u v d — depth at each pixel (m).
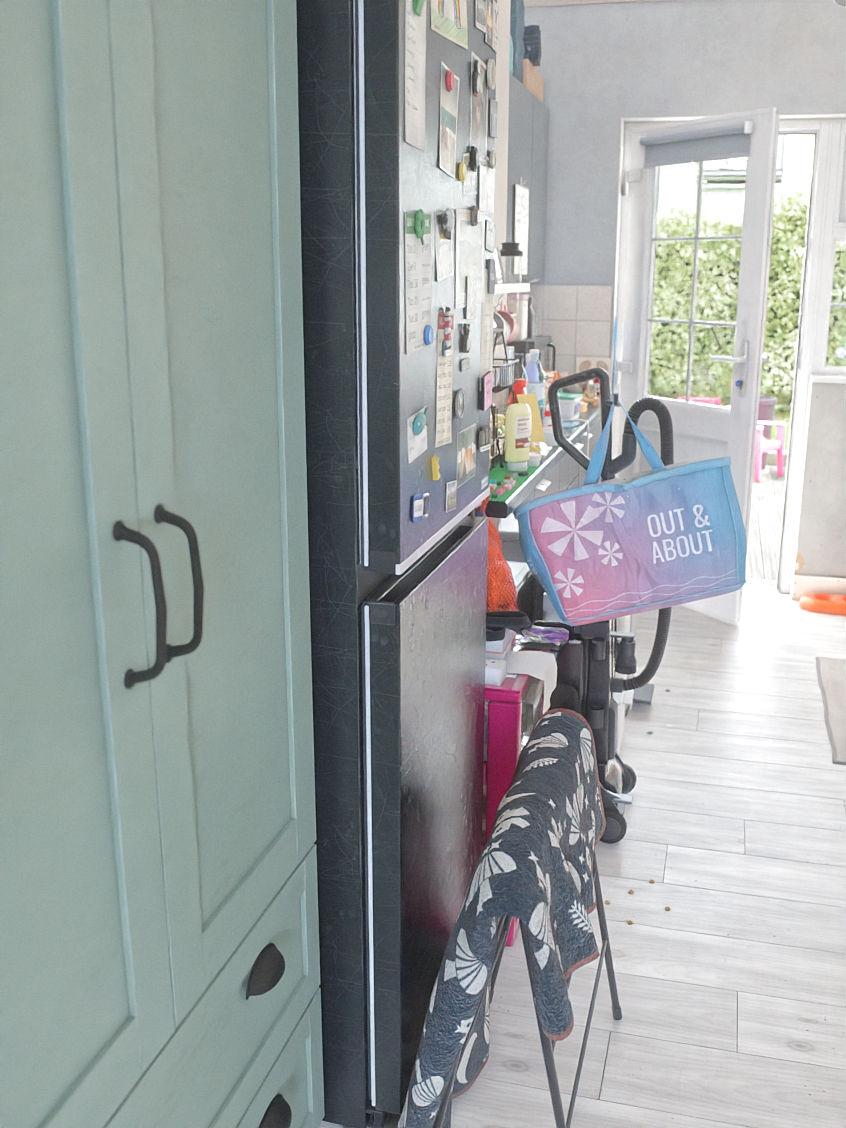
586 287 4.820
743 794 3.072
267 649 1.414
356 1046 1.769
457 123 1.663
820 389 4.668
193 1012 1.254
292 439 1.423
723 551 2.473
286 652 1.475
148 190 1.027
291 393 1.408
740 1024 2.118
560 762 1.785
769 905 2.525
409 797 1.679
